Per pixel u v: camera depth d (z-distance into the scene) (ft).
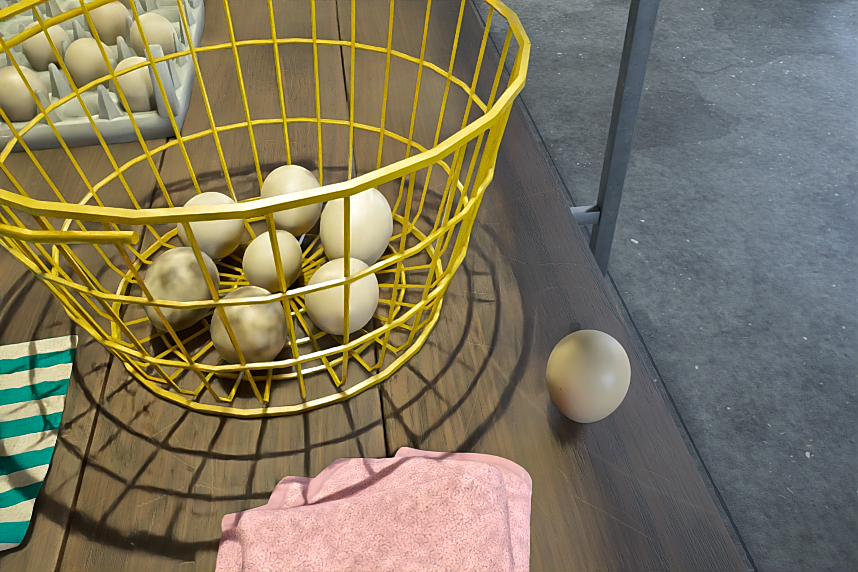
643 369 1.417
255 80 2.374
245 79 2.380
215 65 2.462
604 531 1.161
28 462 1.264
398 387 1.390
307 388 1.390
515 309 1.548
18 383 1.405
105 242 0.868
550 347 1.464
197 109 2.230
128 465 1.265
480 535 1.002
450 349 1.463
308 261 1.648
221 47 1.670
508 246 1.709
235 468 1.258
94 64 2.131
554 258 1.674
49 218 1.816
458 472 1.052
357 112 2.205
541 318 1.527
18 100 1.994
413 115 1.650
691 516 1.179
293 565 1.029
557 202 1.840
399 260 1.090
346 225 0.966
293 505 1.148
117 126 2.051
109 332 1.512
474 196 1.199
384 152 2.030
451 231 1.573
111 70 1.555
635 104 4.146
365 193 1.568
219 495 1.218
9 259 1.696
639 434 1.301
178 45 2.267
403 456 1.256
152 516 1.190
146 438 1.307
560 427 1.315
